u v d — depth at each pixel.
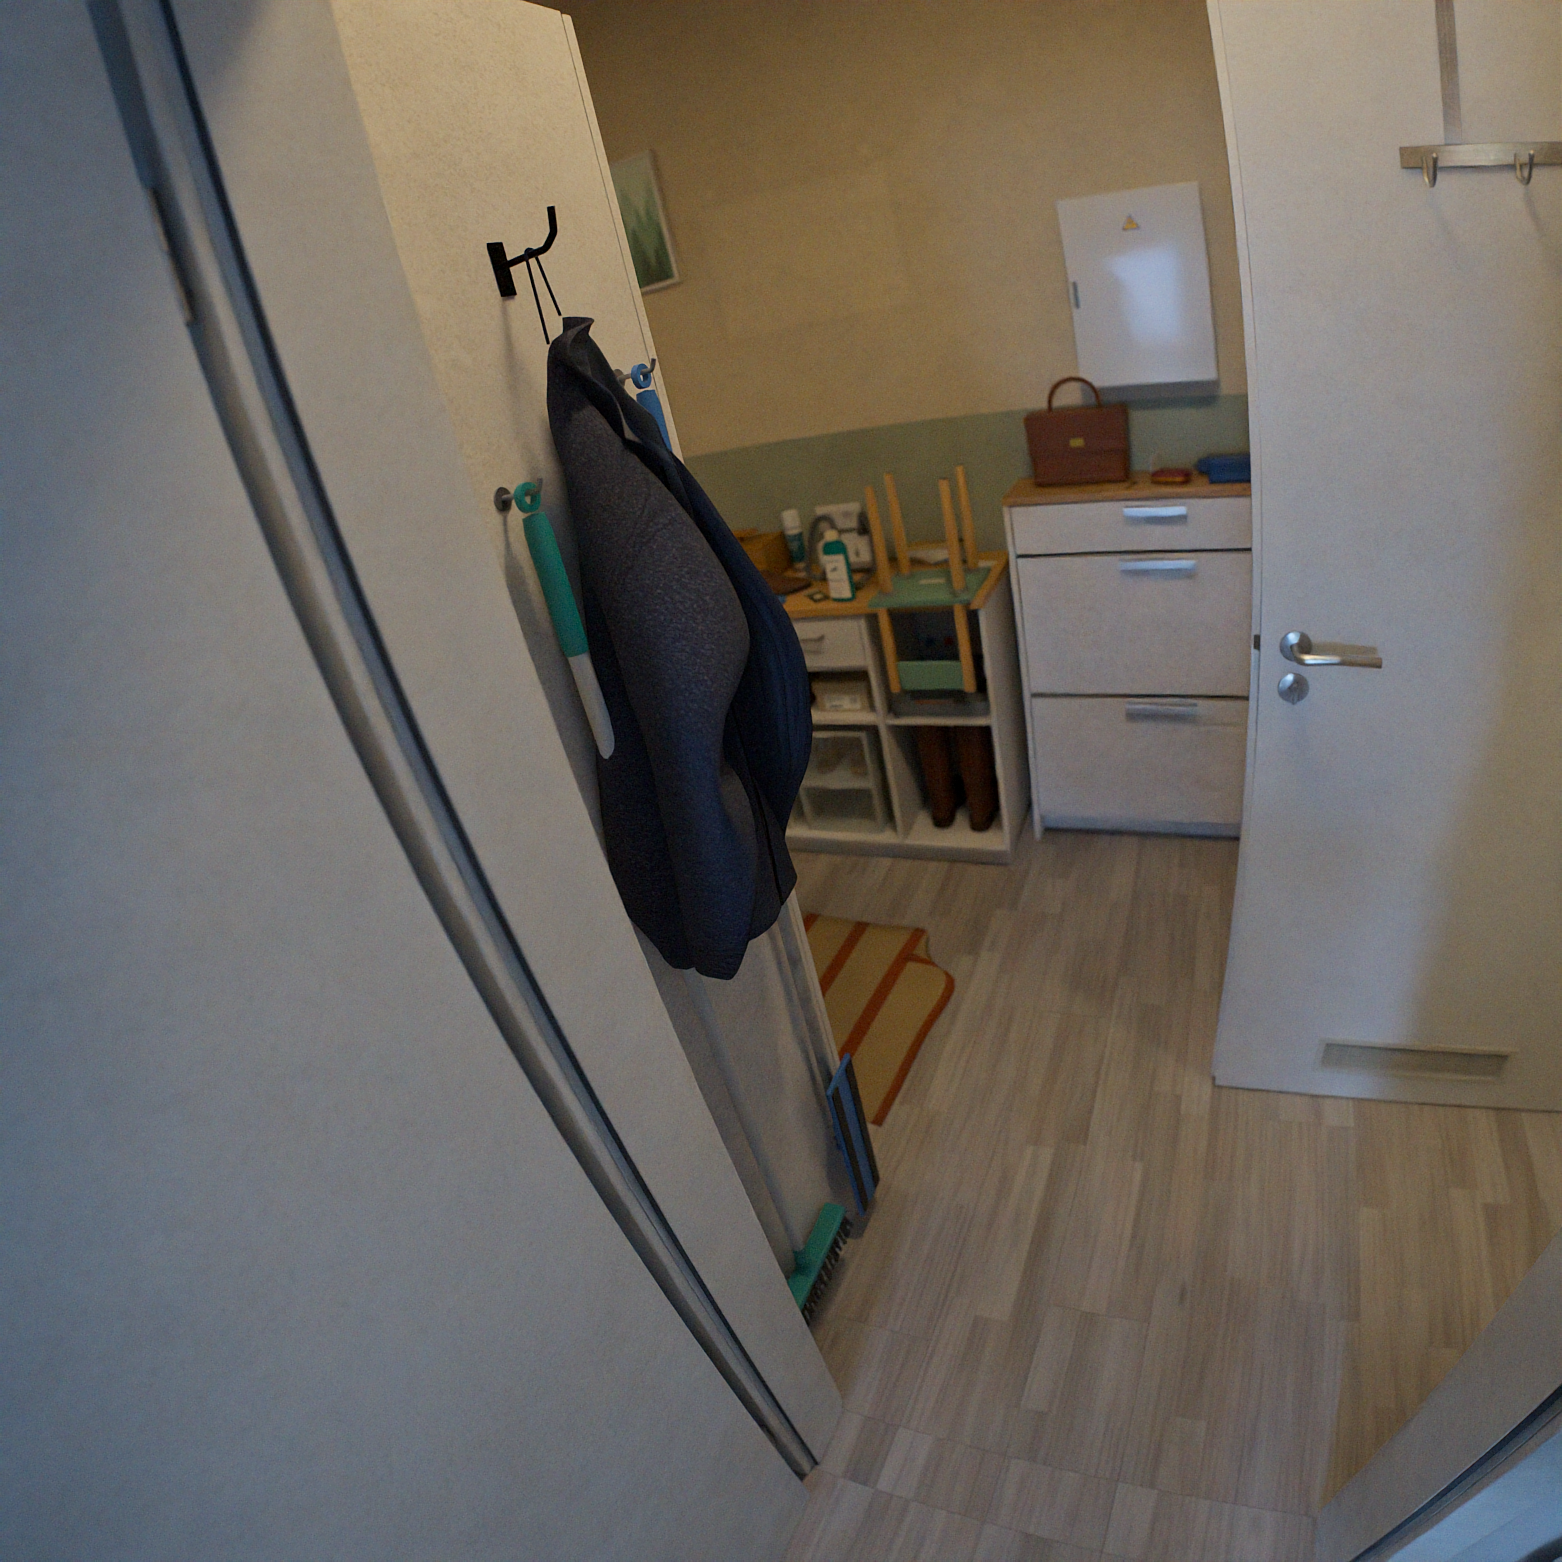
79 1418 0.304
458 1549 0.530
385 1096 0.505
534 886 0.643
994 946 2.313
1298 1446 1.063
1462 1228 1.271
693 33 1.909
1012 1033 2.028
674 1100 0.827
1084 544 2.116
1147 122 1.662
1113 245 1.805
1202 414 2.022
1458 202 0.768
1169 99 1.609
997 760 2.387
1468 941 1.298
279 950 0.438
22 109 0.252
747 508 2.742
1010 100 1.754
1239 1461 1.075
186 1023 0.384
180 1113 0.378
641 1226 0.797
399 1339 0.502
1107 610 2.187
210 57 0.329
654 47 1.965
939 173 1.931
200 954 0.393
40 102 0.258
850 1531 1.133
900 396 2.337
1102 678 2.300
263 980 0.428
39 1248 0.302
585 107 0.785
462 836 0.579
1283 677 1.218
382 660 0.512
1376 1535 0.717
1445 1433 0.627
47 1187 0.310
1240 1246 1.403
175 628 0.373
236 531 0.398
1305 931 1.440
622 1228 0.818
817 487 2.604
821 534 2.691
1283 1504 0.994
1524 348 0.823
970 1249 1.558
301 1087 0.449
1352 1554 0.770
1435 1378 1.070
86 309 0.304
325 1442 0.438
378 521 0.491
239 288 0.389
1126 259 1.812
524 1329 0.616
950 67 1.755
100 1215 0.332
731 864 0.875
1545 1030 1.309
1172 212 1.702
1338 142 0.794
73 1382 0.305
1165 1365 1.253
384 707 0.521
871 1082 1.993
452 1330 0.547
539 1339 0.632
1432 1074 1.477
